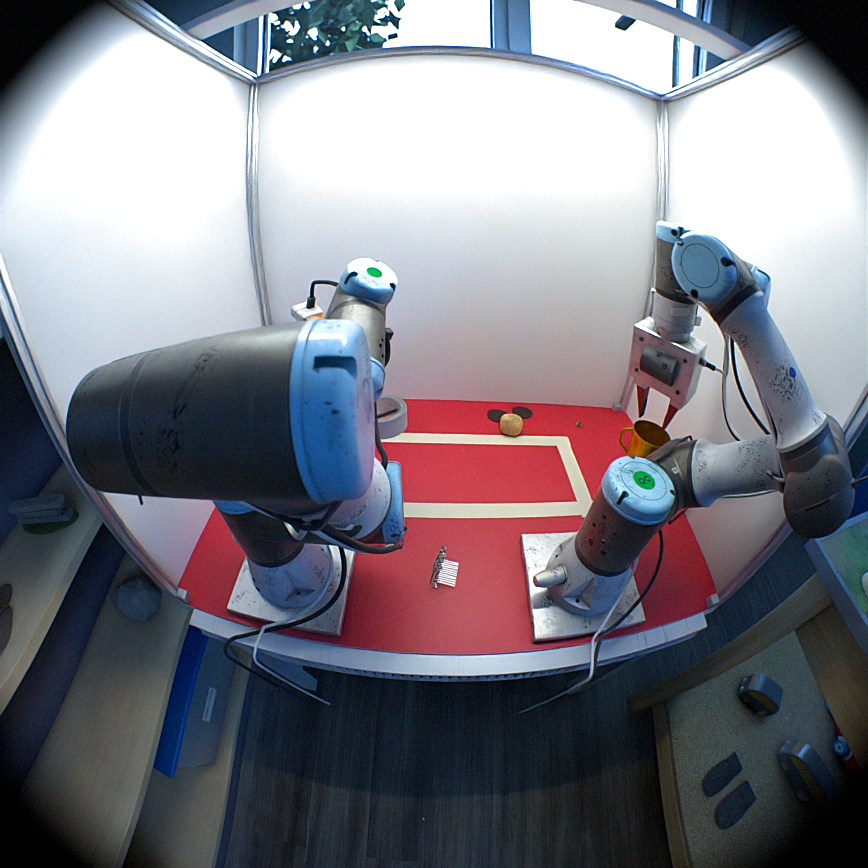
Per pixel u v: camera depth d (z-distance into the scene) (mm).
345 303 331
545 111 395
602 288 641
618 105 341
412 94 392
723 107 176
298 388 100
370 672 366
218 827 281
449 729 759
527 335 731
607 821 371
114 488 112
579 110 376
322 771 595
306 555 400
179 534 437
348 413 105
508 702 827
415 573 474
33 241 104
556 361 765
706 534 451
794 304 214
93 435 95
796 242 174
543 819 434
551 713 772
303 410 101
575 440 721
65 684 261
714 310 175
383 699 845
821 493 110
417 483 621
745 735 340
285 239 602
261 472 107
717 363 434
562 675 884
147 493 117
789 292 218
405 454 685
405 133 458
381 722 775
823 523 108
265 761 579
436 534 532
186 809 291
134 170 196
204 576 435
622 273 611
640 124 359
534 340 737
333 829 412
